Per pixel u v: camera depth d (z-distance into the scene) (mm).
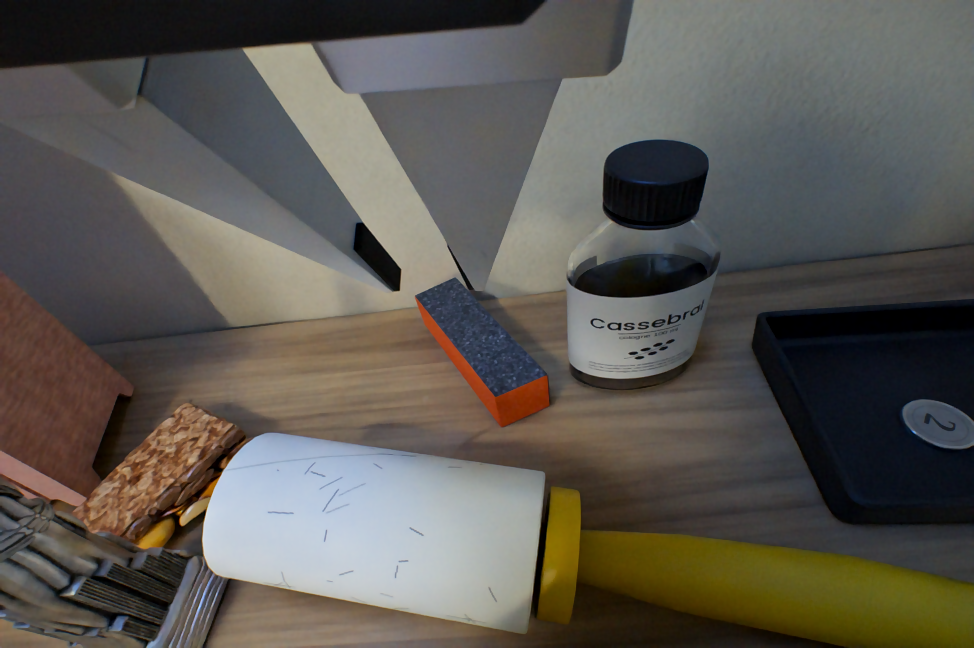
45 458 206
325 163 229
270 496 149
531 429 223
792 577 141
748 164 236
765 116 219
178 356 293
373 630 172
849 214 260
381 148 225
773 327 230
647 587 146
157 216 248
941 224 266
